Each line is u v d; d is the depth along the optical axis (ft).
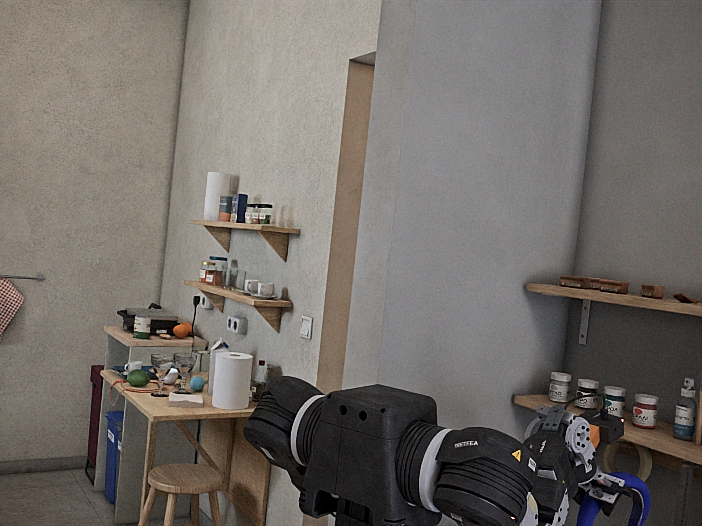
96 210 13.010
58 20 12.404
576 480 3.504
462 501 2.502
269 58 10.345
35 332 12.595
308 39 9.360
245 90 11.000
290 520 8.827
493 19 4.794
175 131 13.696
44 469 12.825
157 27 13.352
